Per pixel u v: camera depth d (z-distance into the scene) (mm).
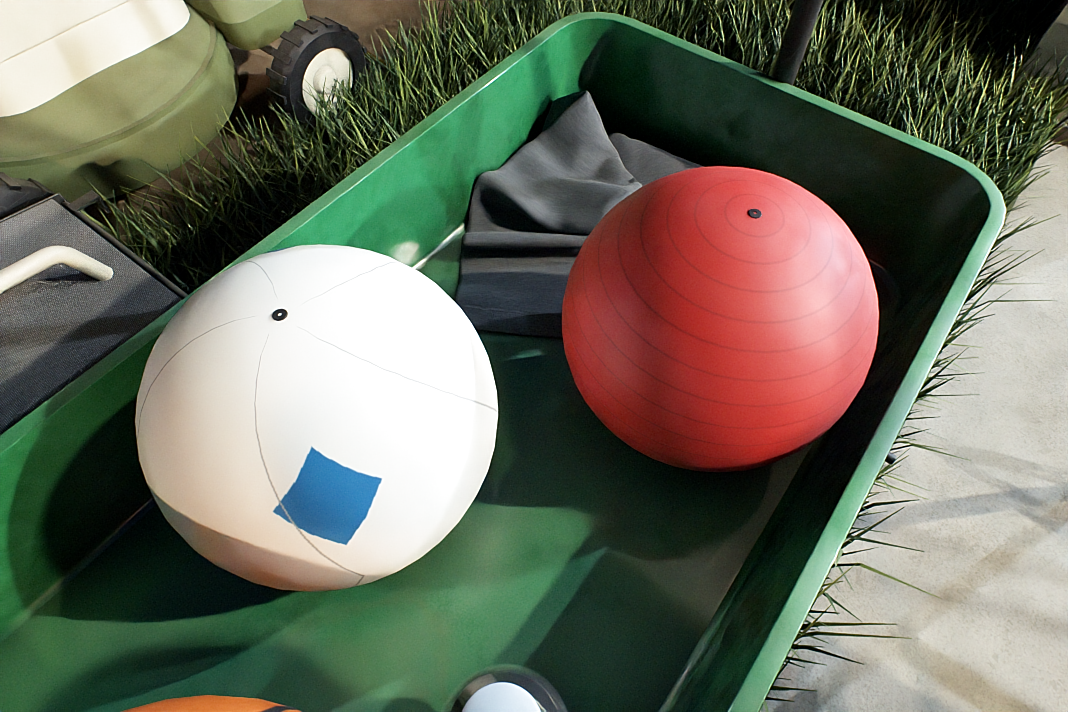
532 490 522
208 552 361
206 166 1112
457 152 613
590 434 549
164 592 475
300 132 1069
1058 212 1091
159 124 951
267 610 469
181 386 338
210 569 484
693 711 388
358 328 348
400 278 390
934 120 1123
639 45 665
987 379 911
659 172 679
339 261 379
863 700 693
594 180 673
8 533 427
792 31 568
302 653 455
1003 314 973
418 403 352
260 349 333
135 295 709
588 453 540
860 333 398
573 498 519
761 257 378
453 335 389
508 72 618
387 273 386
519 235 622
